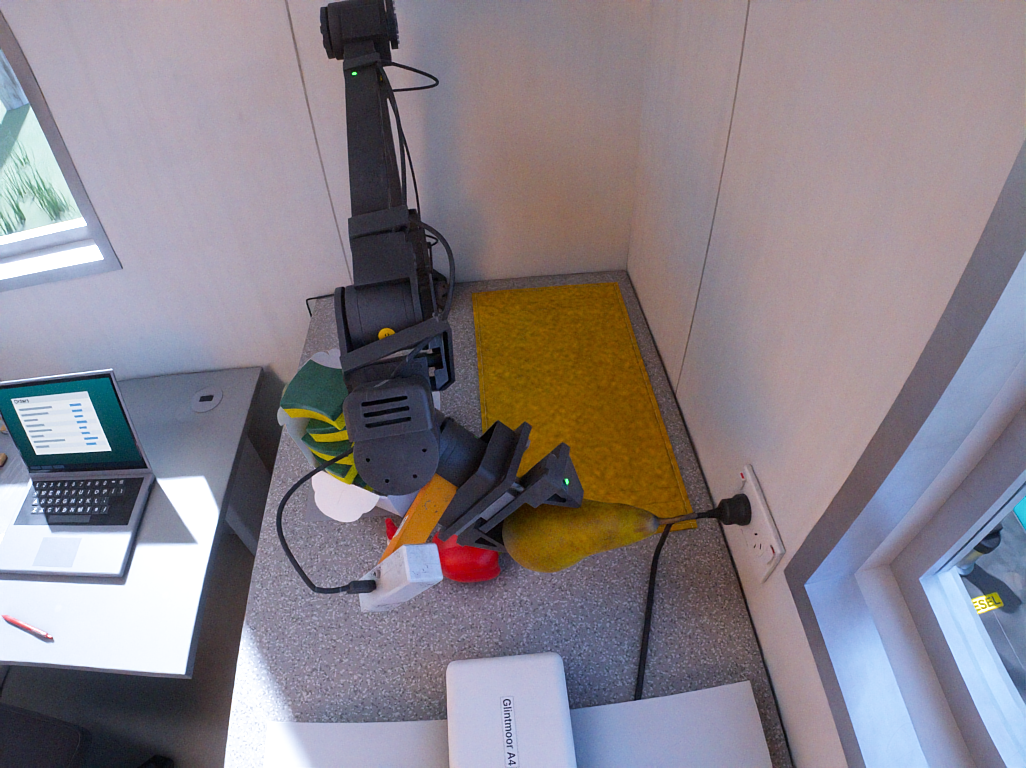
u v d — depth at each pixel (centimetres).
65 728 89.0
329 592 36.3
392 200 84.7
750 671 58.7
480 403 88.8
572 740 49.3
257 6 73.0
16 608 79.8
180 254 101.7
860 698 42.2
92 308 107.5
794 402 52.2
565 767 46.9
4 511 94.2
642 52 84.2
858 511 41.5
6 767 82.8
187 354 119.6
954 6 25.3
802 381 50.4
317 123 87.8
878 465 38.7
